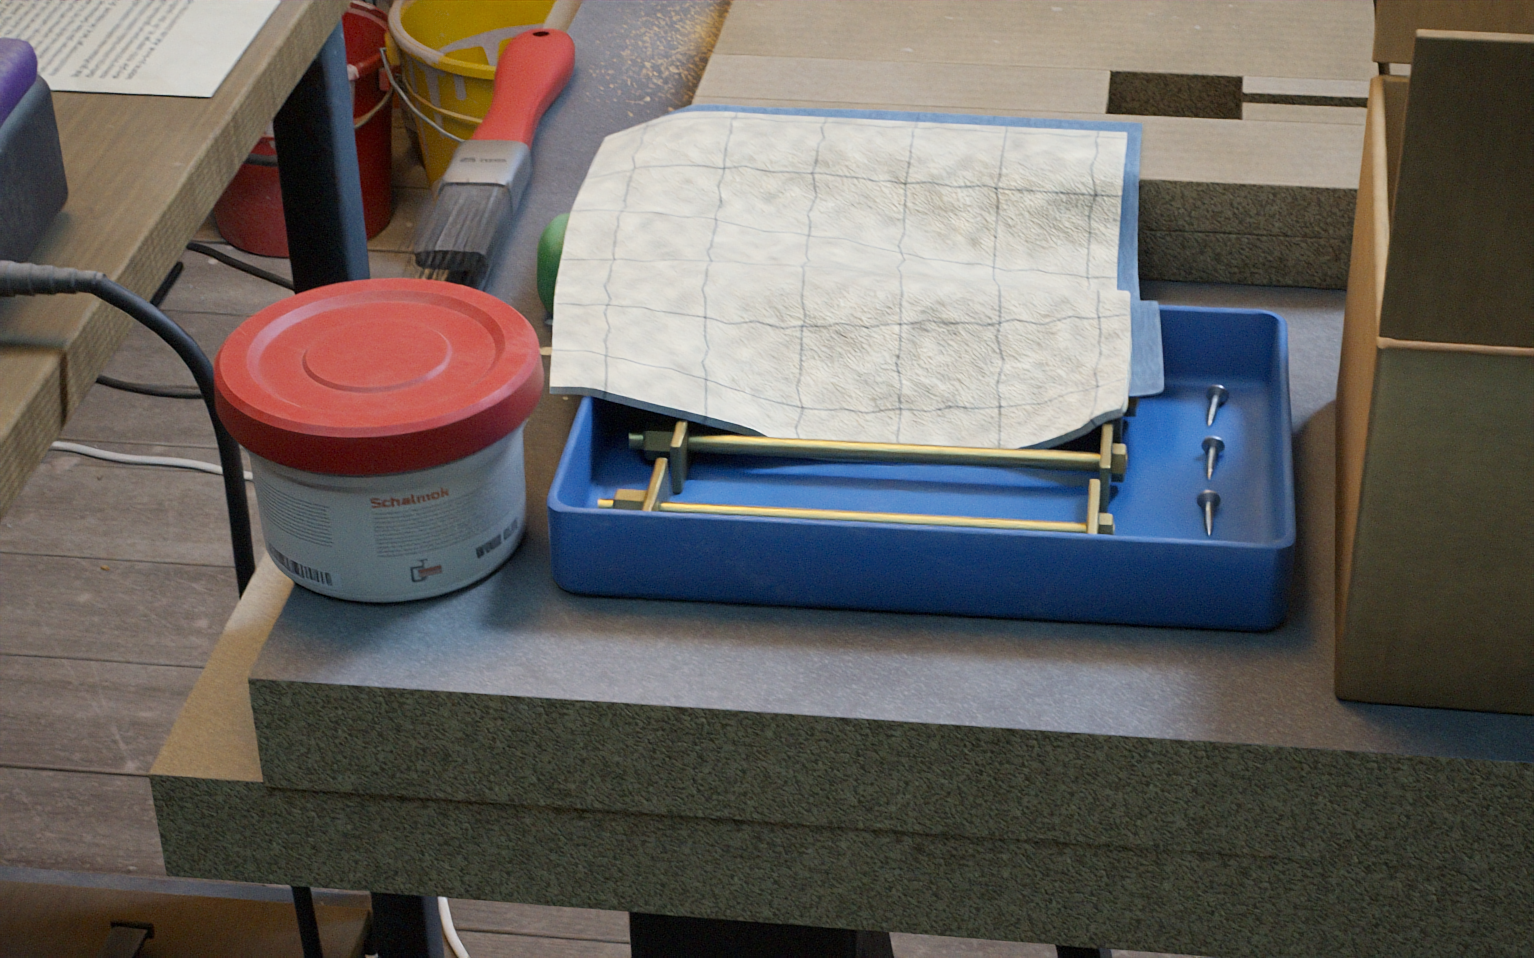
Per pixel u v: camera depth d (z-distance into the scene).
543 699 0.791
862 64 1.045
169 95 1.066
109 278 0.947
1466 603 0.759
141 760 2.107
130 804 2.064
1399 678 0.776
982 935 0.821
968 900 0.814
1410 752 0.765
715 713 0.786
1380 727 0.774
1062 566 0.804
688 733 0.792
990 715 0.781
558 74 1.107
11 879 1.602
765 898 0.824
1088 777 0.782
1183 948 0.813
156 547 2.344
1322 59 1.043
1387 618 0.766
